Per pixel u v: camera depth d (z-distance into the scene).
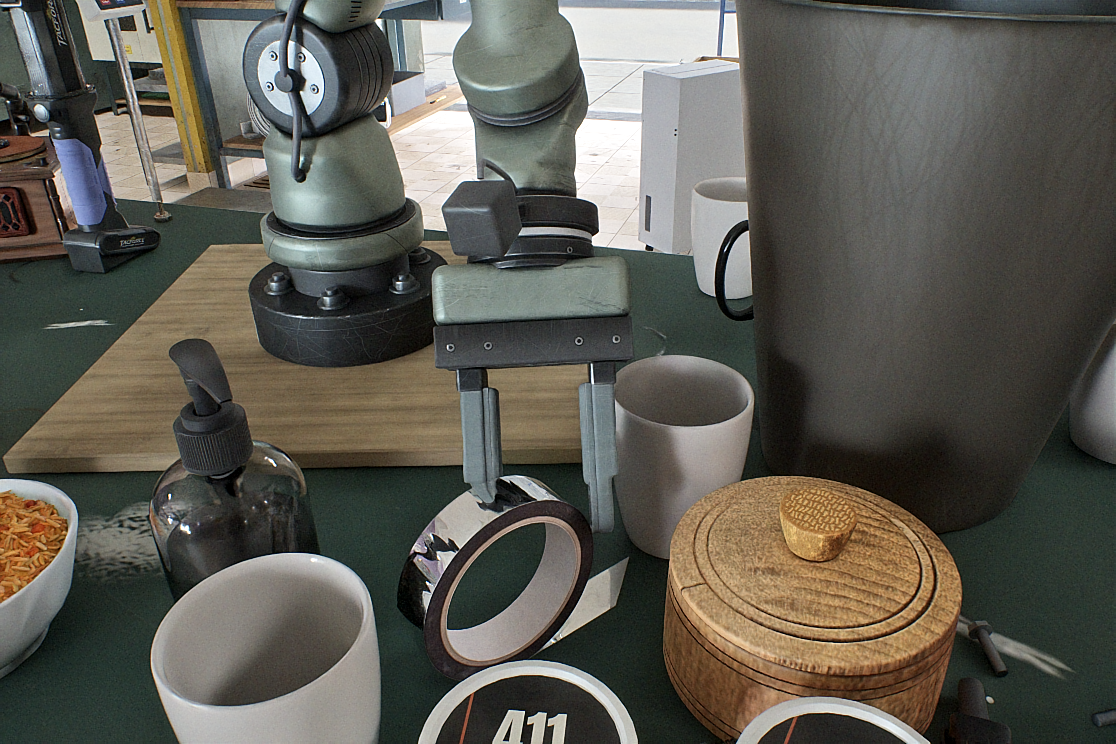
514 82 0.399
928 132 0.398
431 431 0.598
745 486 0.453
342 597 0.361
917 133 0.401
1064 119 0.372
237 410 0.377
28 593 0.404
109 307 0.829
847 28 0.403
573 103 0.423
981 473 0.490
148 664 0.439
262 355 0.702
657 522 0.480
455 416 0.615
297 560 0.361
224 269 0.868
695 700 0.400
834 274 0.462
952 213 0.410
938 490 0.496
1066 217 0.396
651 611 0.466
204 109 3.651
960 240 0.414
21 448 0.587
